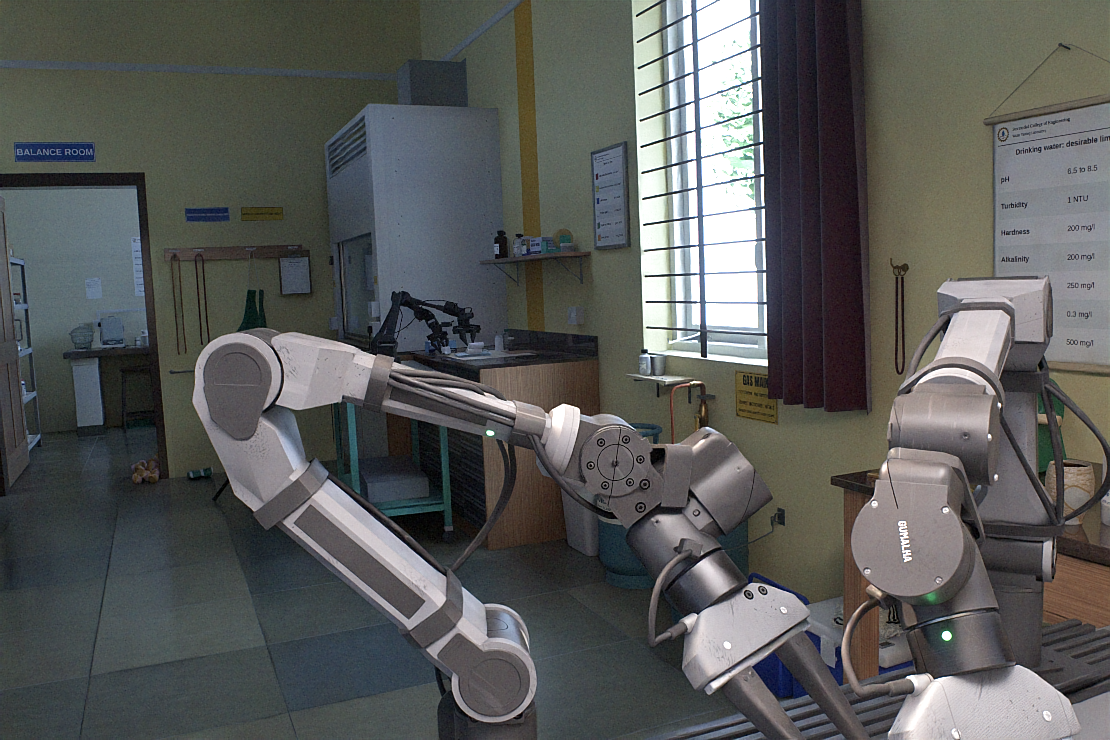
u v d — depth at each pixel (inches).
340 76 261.67
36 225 343.19
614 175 165.06
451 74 235.11
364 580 25.65
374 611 141.49
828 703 25.05
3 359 250.64
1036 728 19.20
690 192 158.43
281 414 26.24
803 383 112.49
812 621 99.57
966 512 20.93
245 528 194.59
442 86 234.40
